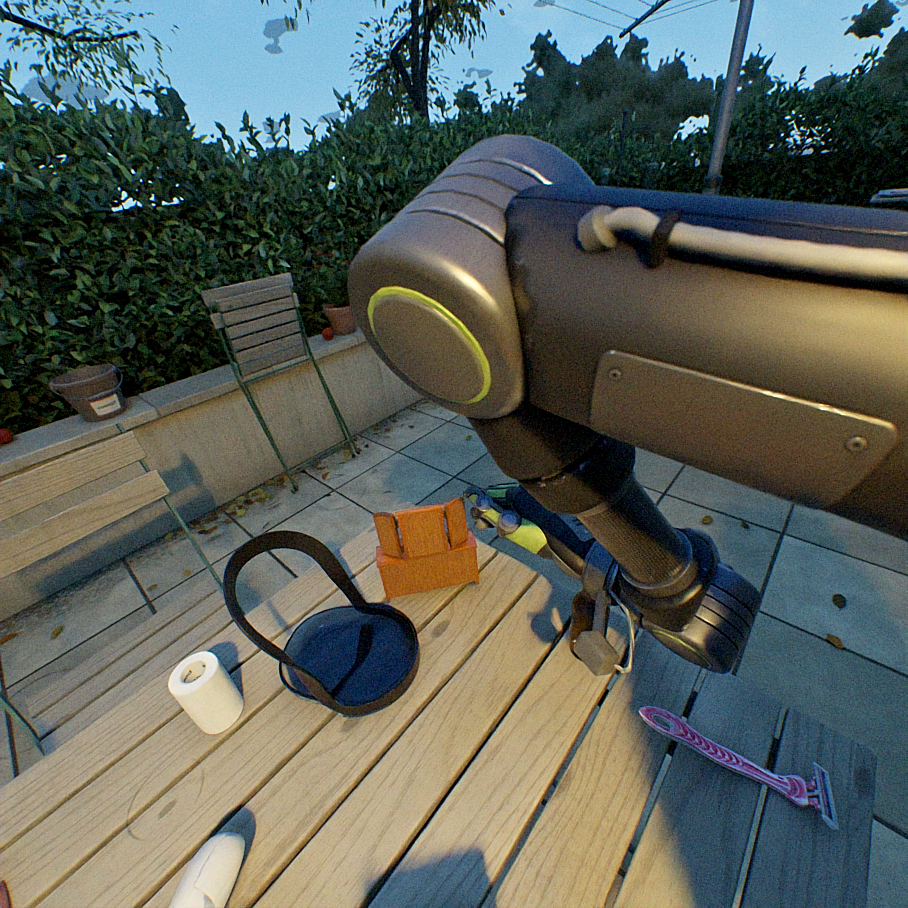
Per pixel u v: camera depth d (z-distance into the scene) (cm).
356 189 244.9
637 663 44.8
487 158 16.1
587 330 12.9
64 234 168.2
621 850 32.6
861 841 31.7
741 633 30.2
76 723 71.5
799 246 9.8
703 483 180.0
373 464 218.9
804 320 10.1
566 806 35.2
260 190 216.7
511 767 37.9
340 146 249.0
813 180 333.2
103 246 176.7
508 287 14.0
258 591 153.5
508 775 37.4
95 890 33.7
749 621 30.6
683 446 13.2
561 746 38.9
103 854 35.6
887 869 79.6
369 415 252.8
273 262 231.4
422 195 16.2
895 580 131.4
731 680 42.4
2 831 37.7
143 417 165.0
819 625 121.5
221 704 41.7
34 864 35.4
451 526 50.1
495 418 20.0
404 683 43.9
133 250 188.5
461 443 228.2
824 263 9.6
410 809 36.1
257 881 33.2
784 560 142.0
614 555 28.3
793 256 9.8
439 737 40.6
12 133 150.5
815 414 10.3
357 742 40.9
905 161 288.9
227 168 198.7
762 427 11.2
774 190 341.8
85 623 148.9
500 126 323.8
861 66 297.0
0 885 34.3
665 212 11.3
